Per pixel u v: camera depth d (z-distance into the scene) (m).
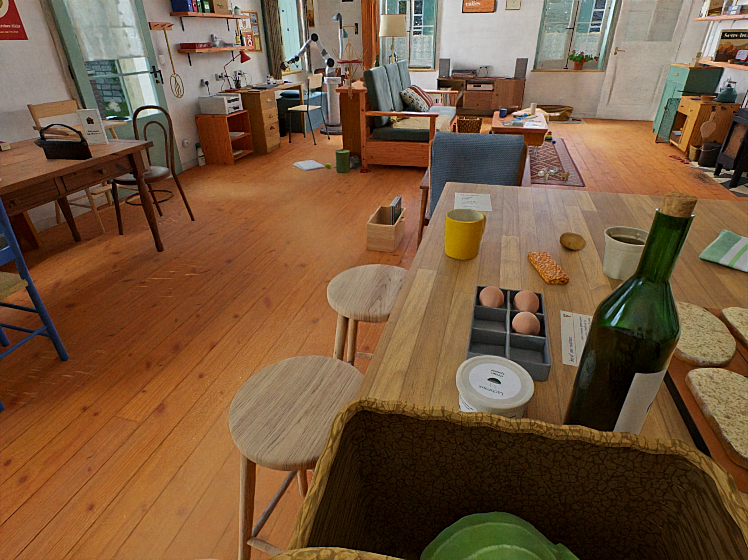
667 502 0.323
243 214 3.676
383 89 4.757
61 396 1.836
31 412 1.759
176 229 3.411
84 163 2.340
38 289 2.625
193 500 1.414
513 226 1.092
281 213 3.682
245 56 5.169
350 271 1.418
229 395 1.825
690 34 6.418
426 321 0.739
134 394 1.839
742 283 0.832
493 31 7.239
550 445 0.329
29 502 1.417
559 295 0.804
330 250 3.036
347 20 7.760
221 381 1.900
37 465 1.540
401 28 5.901
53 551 1.280
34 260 2.971
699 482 0.303
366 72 4.419
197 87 4.979
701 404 0.530
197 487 1.455
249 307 2.414
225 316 2.340
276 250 3.050
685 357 0.604
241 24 5.624
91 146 2.669
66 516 1.373
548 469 0.338
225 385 1.878
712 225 1.078
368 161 4.808
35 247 3.158
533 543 0.287
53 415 1.743
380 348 0.677
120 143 2.730
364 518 0.381
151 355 2.063
